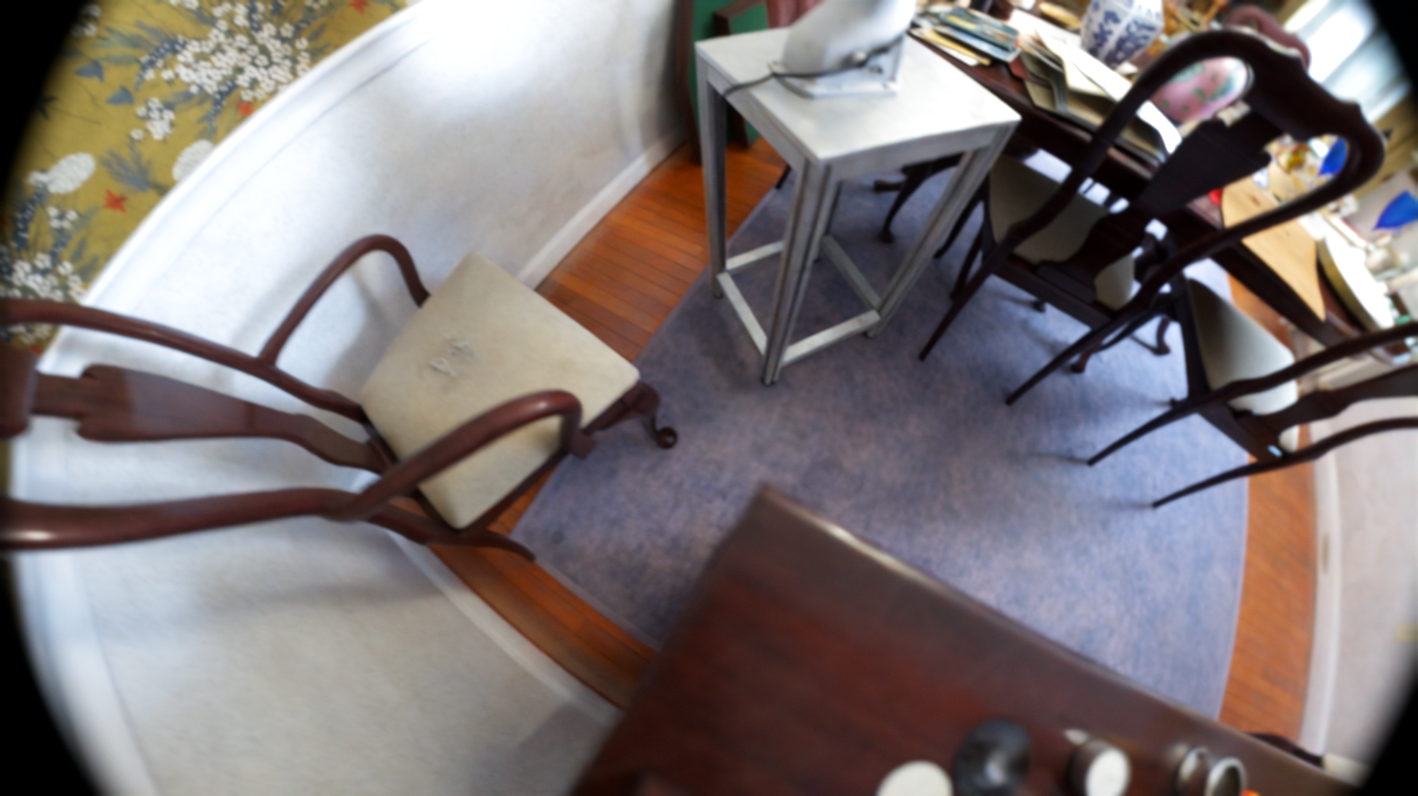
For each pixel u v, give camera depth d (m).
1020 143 0.943
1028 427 1.091
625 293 1.287
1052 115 0.547
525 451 0.607
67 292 0.242
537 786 0.477
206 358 0.353
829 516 1.007
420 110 0.663
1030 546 0.955
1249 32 0.216
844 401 1.130
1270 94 0.246
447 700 0.536
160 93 0.262
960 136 0.484
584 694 0.810
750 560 0.219
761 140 1.607
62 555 0.177
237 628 0.339
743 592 0.212
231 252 0.465
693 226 1.400
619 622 0.907
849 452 1.072
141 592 0.250
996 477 1.035
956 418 1.106
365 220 0.686
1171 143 0.472
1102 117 0.508
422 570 0.865
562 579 0.945
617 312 1.259
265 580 0.448
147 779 0.126
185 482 0.440
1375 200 0.830
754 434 1.095
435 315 0.697
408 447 0.602
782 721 0.184
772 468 1.058
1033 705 0.178
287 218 0.535
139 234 0.308
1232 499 0.959
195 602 0.311
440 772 0.393
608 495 1.031
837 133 0.443
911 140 0.453
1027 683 0.184
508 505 0.644
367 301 0.782
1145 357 1.188
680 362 1.180
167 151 0.307
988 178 0.939
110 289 0.295
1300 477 0.971
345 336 0.764
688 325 1.228
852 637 0.201
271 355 0.460
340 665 0.436
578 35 0.883
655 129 1.416
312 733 0.308
